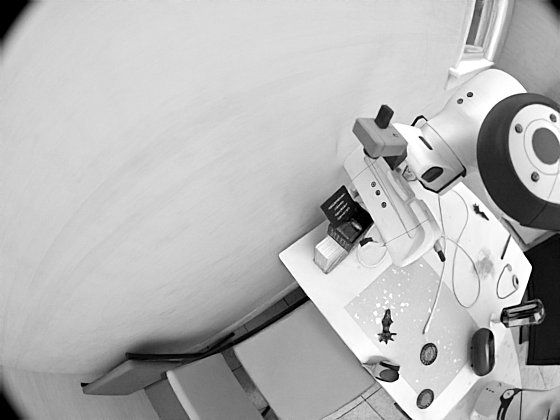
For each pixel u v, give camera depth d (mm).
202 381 373
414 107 417
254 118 205
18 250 73
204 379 384
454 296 379
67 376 239
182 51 108
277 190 336
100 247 175
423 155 151
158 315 390
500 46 518
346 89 248
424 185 202
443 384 274
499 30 321
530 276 730
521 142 56
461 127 144
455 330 337
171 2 69
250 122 206
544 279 572
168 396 519
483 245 423
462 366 282
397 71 272
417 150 154
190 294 415
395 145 133
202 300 483
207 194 245
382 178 260
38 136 59
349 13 146
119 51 74
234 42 126
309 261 488
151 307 345
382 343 366
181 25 89
